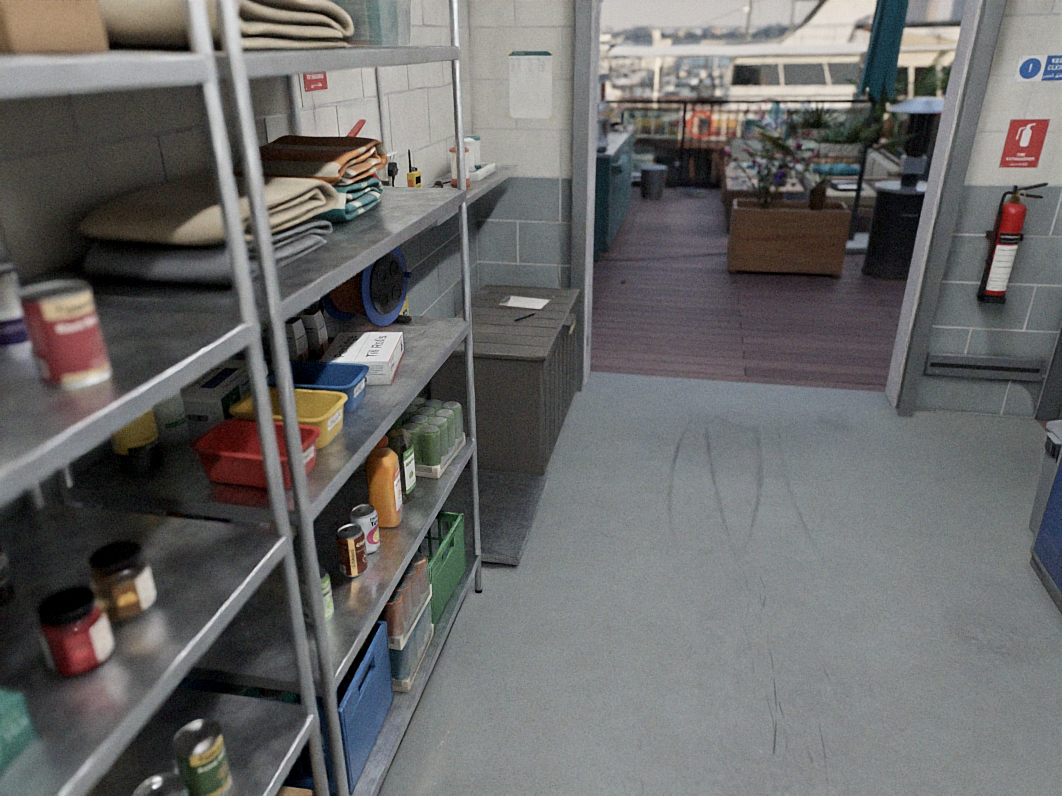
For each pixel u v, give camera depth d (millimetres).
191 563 1281
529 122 3934
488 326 3575
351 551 1857
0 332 1057
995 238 3629
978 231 3730
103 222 1374
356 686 1841
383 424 1747
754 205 6637
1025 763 2143
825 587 2807
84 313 957
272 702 1544
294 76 2191
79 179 1509
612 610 2698
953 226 3654
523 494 3275
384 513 2065
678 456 3684
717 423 3997
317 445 1623
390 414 1785
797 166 9229
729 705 2317
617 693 2359
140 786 1250
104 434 910
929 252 3803
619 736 2216
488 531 3031
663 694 2355
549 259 4196
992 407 4046
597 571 2894
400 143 3064
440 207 2018
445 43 3496
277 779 1396
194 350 1080
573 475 3530
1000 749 2183
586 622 2643
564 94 3848
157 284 1371
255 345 1208
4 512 1403
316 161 1790
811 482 3463
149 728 1493
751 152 6220
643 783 2079
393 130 2986
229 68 1115
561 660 2484
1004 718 2279
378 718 2013
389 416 1779
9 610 1184
